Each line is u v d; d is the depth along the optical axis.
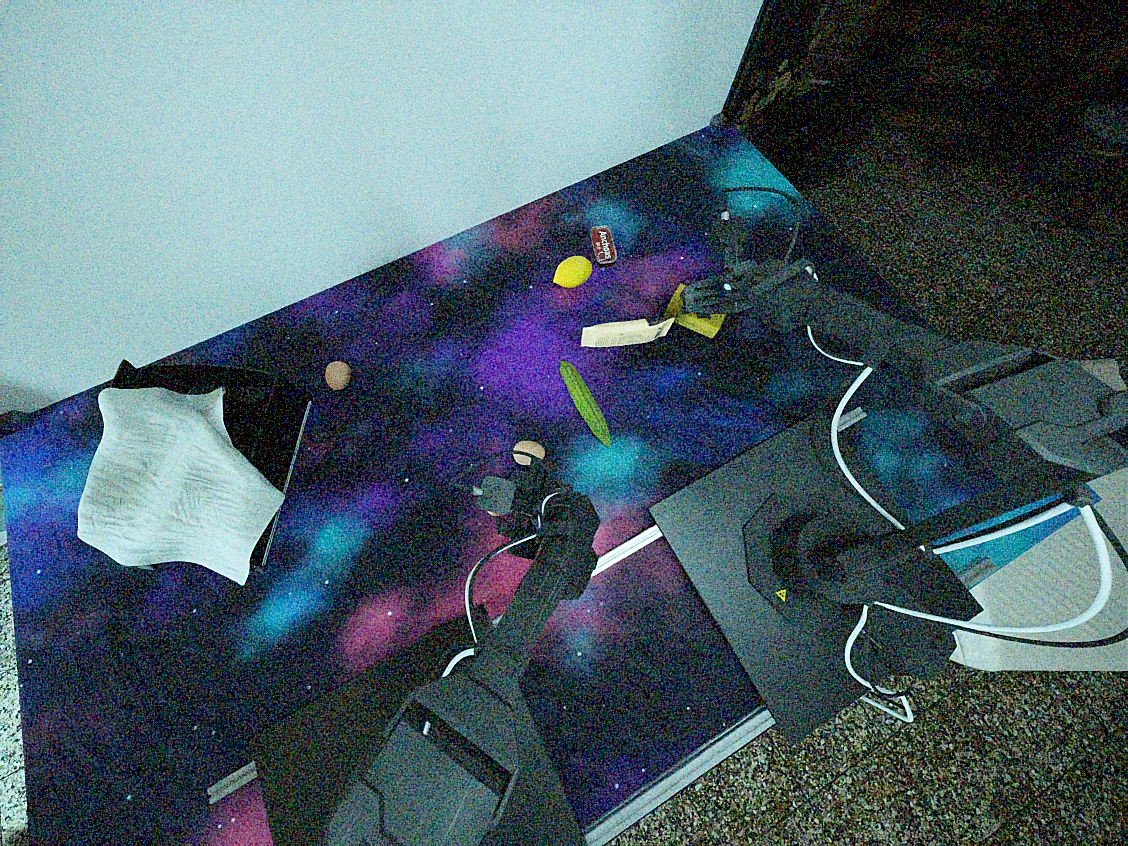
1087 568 1.230
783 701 0.595
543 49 0.676
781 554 0.624
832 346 0.812
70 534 0.715
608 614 0.660
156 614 0.671
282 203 0.683
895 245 1.851
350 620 0.663
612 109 0.840
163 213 0.614
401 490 0.731
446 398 0.788
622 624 0.655
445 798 0.275
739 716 0.612
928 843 1.170
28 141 0.488
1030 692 1.285
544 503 0.526
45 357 0.713
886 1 1.838
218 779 0.597
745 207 0.931
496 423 0.770
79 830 0.582
